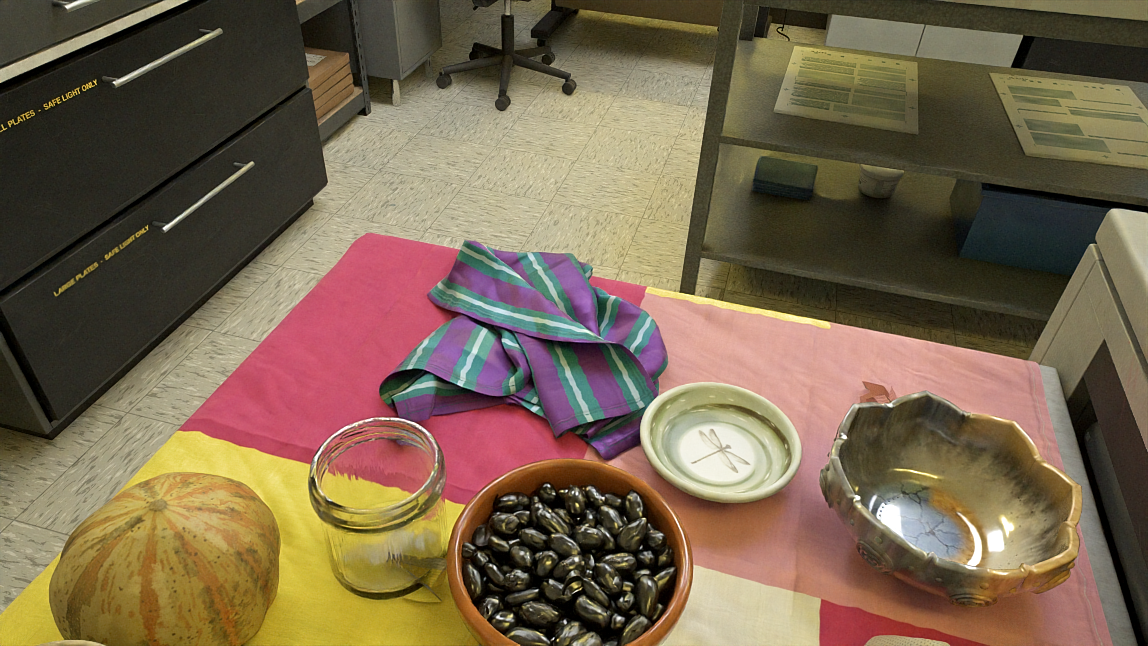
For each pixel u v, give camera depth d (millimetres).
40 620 401
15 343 1549
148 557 342
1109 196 1704
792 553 449
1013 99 2068
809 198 2278
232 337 2031
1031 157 1818
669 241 2460
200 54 1852
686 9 3353
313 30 3023
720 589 430
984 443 470
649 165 2845
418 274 644
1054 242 1988
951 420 473
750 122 1918
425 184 2678
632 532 401
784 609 422
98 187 1649
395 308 609
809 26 4051
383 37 2959
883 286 1971
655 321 608
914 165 1775
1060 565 386
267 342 568
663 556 401
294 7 2155
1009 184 1744
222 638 365
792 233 2141
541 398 526
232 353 1984
